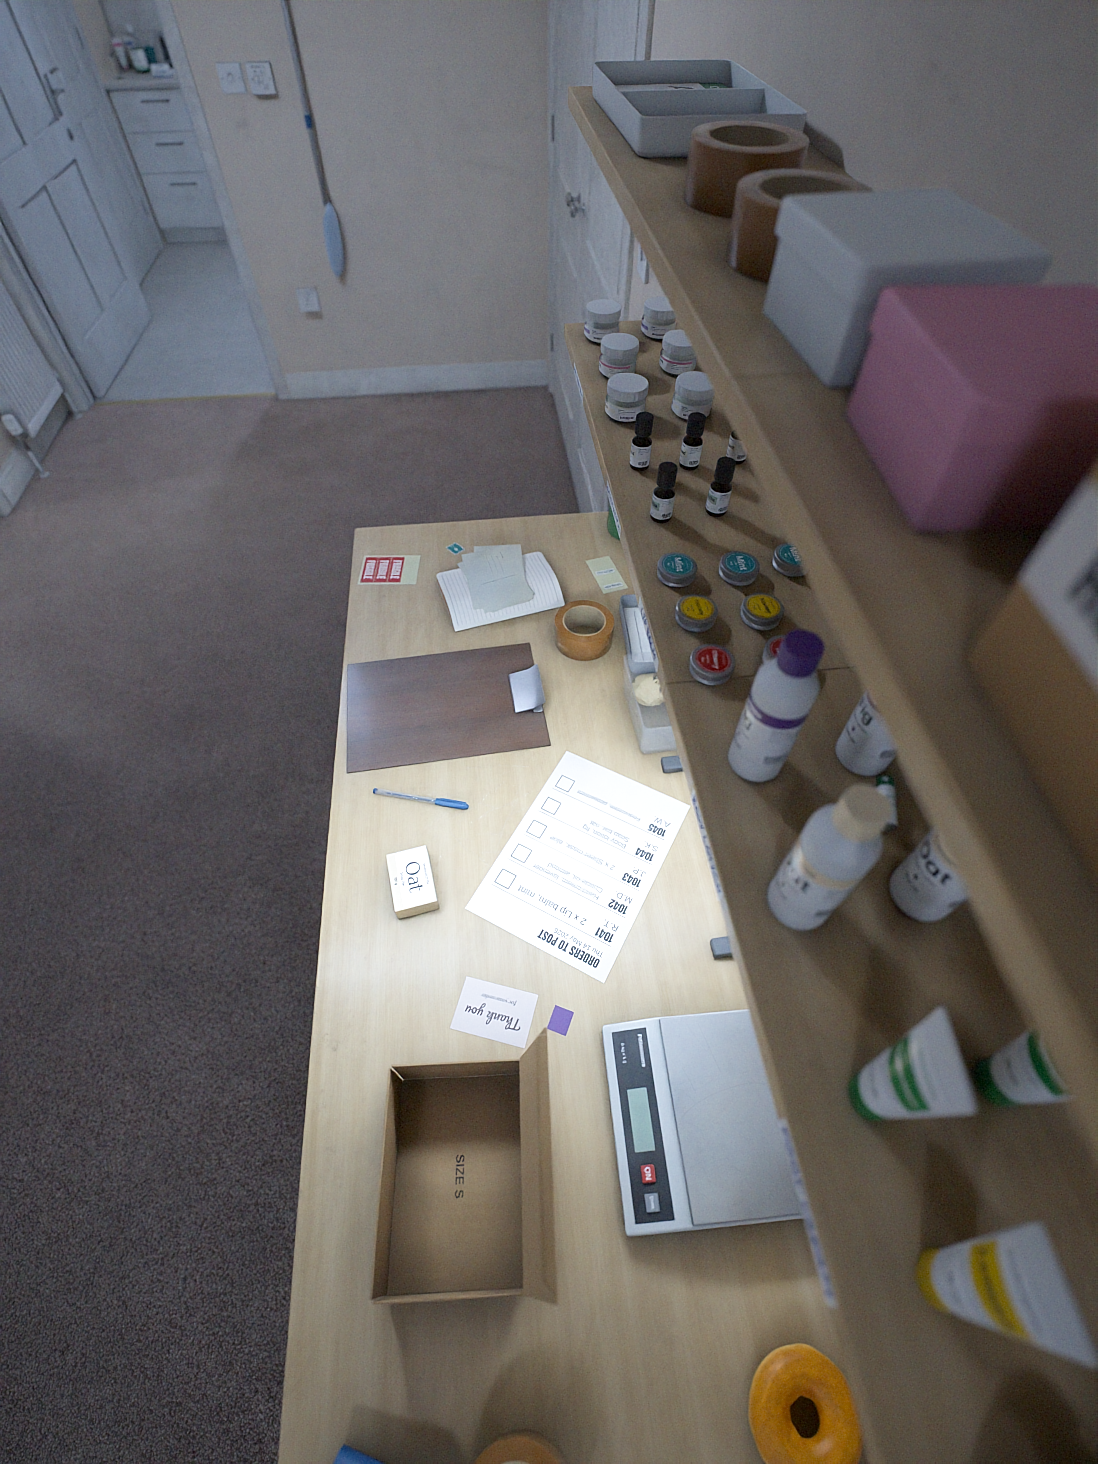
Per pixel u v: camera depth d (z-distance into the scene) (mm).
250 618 2502
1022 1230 329
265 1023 1673
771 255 509
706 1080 775
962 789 254
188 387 3493
